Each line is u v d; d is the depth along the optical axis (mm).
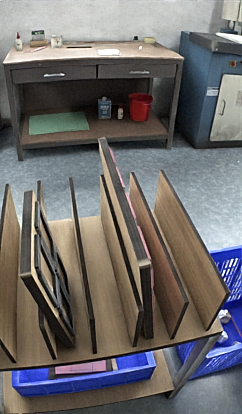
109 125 2515
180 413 981
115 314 655
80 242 610
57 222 881
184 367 814
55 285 527
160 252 622
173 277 554
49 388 842
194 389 1060
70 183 767
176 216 744
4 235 633
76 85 2679
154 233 652
